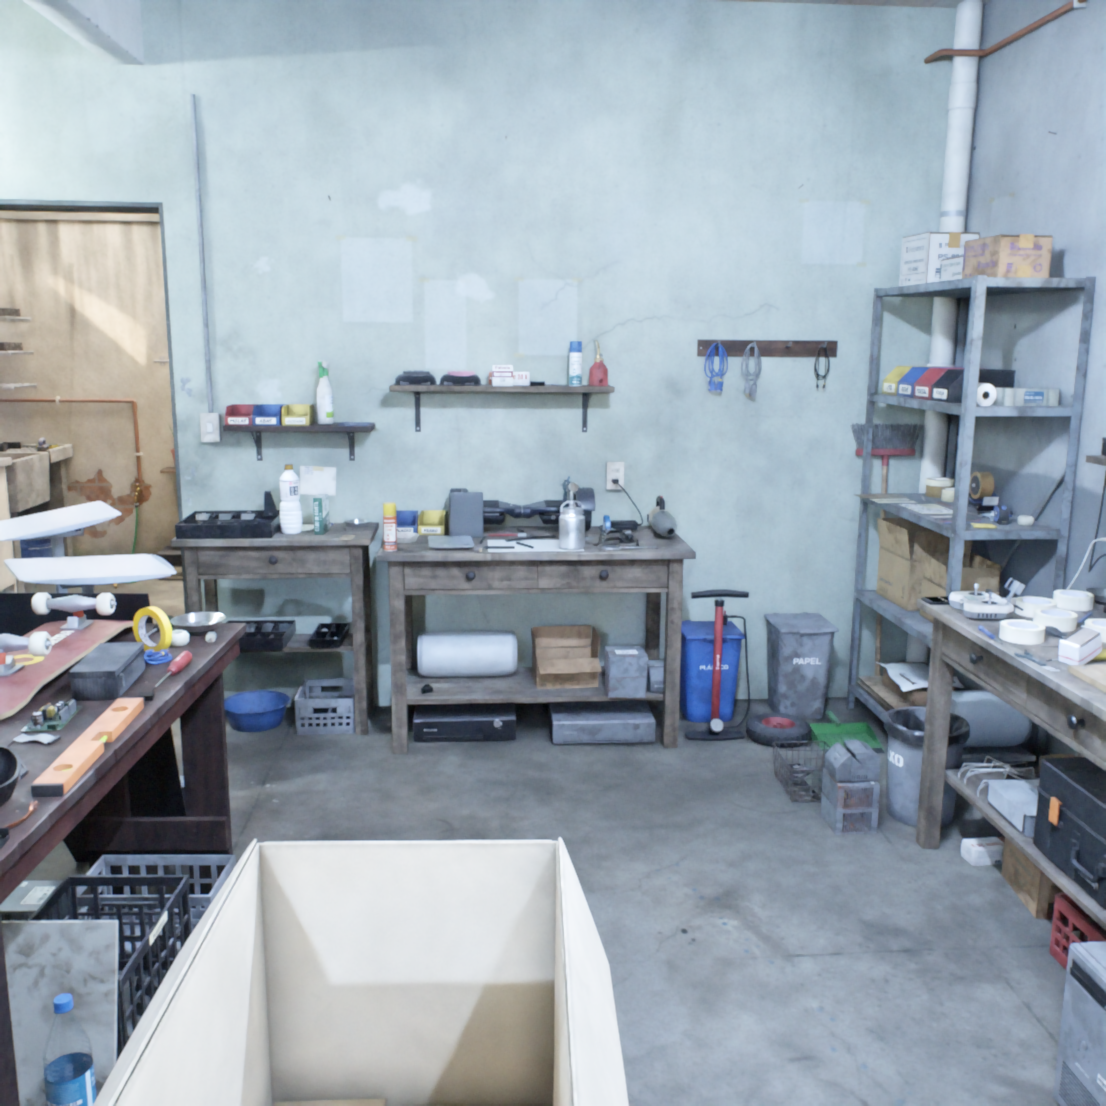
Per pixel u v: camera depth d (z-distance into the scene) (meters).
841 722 4.490
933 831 3.368
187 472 4.382
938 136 4.349
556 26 4.152
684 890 3.112
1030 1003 2.598
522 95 4.193
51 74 4.048
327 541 4.096
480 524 4.247
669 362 4.446
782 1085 2.304
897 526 4.225
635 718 4.233
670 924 2.931
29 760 1.960
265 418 4.191
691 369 4.459
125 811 2.910
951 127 4.267
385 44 4.117
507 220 4.282
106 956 2.200
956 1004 2.591
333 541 4.098
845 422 4.556
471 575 3.966
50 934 2.198
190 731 2.867
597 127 4.239
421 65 4.142
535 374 4.413
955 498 3.589
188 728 2.866
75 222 6.765
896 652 4.785
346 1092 1.206
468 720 4.214
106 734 2.047
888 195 4.380
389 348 4.346
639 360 4.435
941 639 3.241
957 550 3.605
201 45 4.068
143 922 2.658
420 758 4.068
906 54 4.276
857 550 4.509
